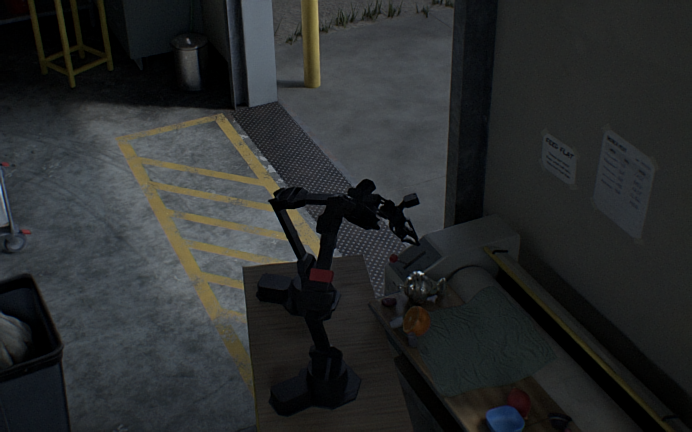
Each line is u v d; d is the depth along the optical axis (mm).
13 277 3915
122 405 4230
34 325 4031
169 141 6244
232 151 6102
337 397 3027
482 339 3154
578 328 3050
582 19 2977
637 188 2918
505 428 2811
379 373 3124
